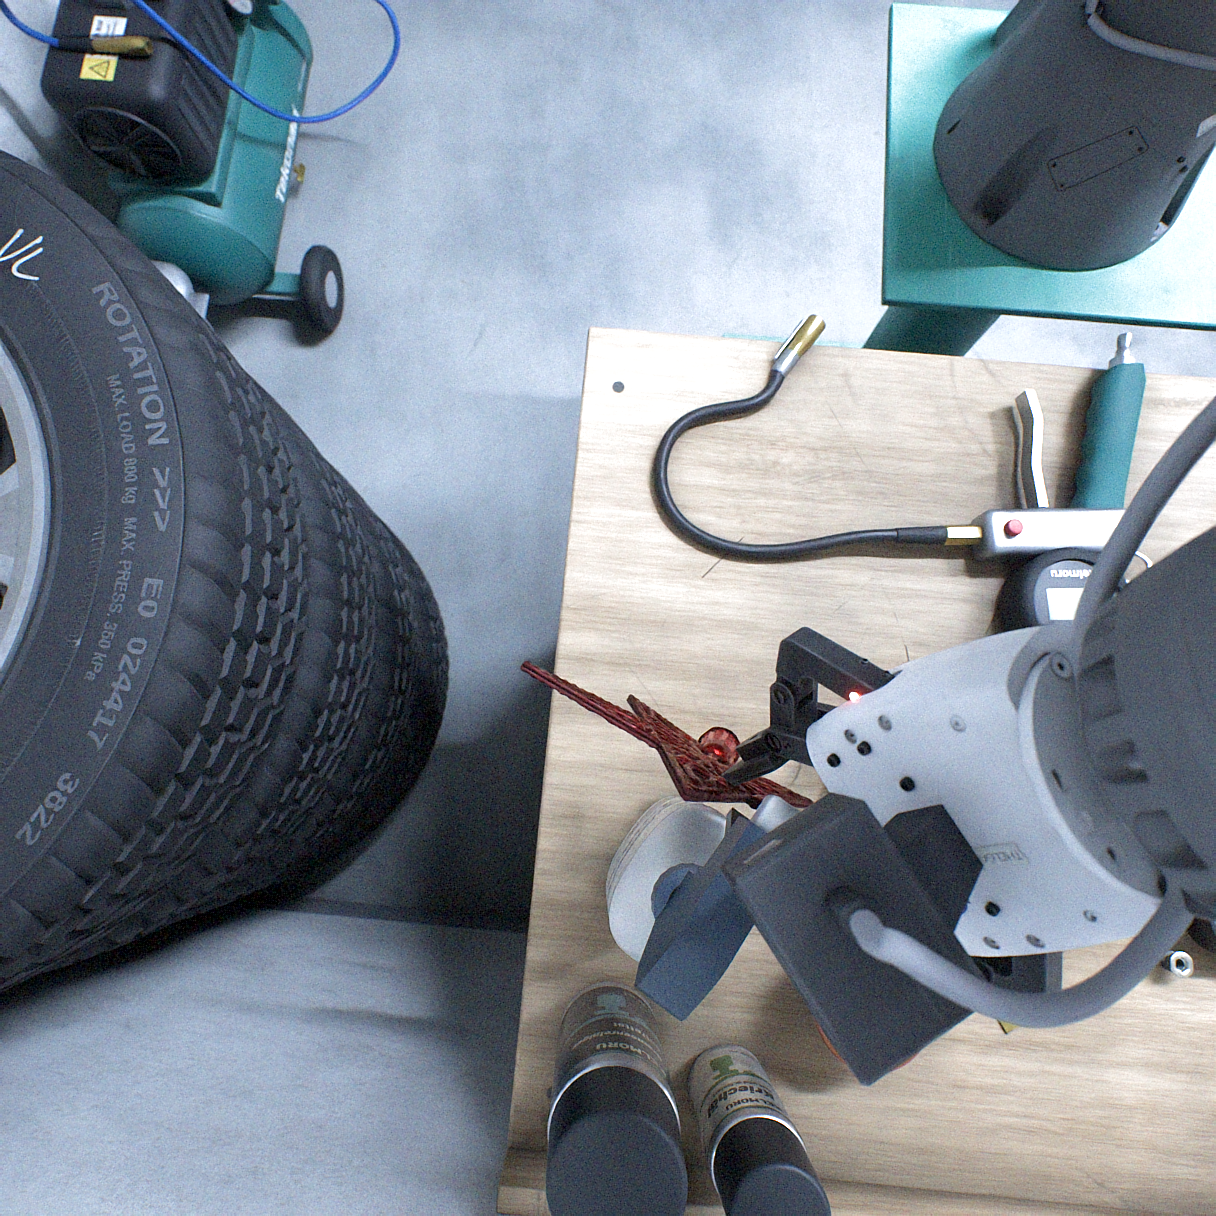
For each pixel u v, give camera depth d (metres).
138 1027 0.746
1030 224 0.735
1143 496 0.218
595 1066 0.403
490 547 1.510
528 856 1.413
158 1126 0.569
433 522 1.518
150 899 0.659
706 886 0.320
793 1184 0.384
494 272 1.609
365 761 0.993
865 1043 0.229
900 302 0.762
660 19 1.712
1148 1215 0.519
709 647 0.590
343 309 1.595
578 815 0.569
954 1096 0.537
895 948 0.190
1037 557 0.571
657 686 0.585
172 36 1.102
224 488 0.563
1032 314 0.763
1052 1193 0.527
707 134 1.663
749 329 1.587
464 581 1.498
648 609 0.594
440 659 1.306
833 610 0.594
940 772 0.261
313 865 1.215
